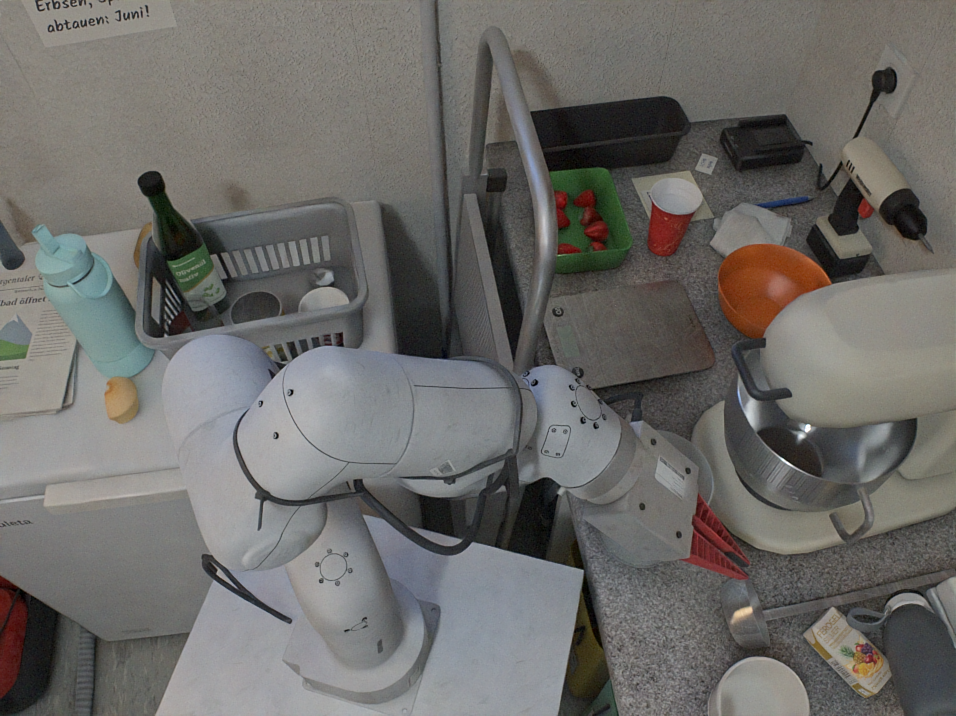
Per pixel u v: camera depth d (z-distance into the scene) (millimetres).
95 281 939
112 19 1032
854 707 790
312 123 1252
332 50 1147
